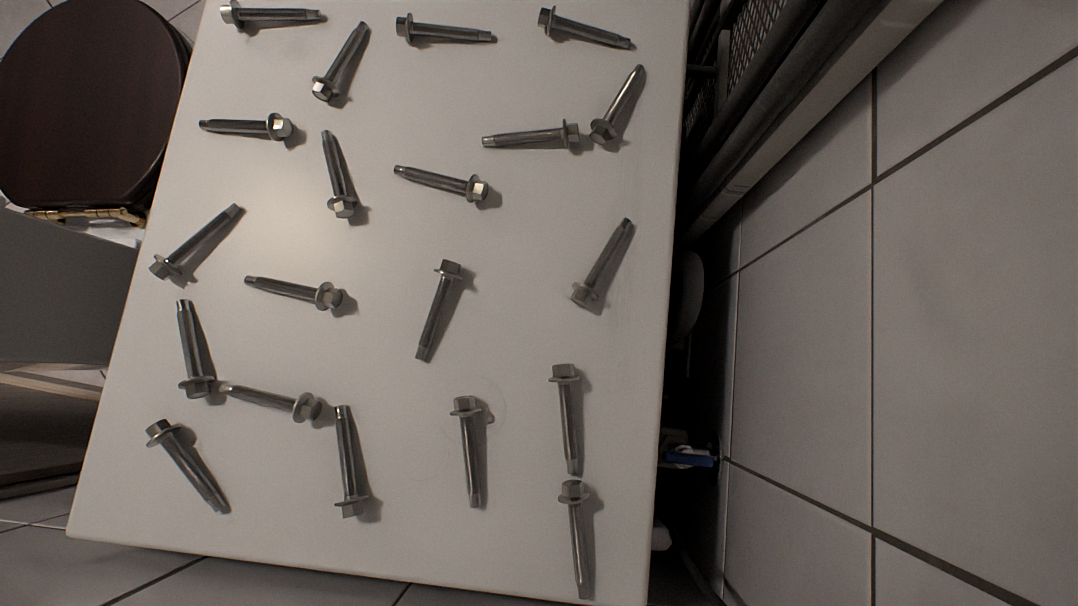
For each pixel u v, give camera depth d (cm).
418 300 48.7
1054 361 18.9
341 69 51.9
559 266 49.0
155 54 97.0
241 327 48.5
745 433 49.6
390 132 51.9
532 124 51.7
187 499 45.8
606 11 53.9
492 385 47.1
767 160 44.5
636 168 50.6
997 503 20.6
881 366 29.2
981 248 22.9
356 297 48.8
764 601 41.3
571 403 45.2
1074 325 18.3
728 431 54.6
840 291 34.7
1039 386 19.4
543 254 49.2
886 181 30.6
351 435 46.5
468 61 53.1
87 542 50.7
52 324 66.3
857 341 32.0
